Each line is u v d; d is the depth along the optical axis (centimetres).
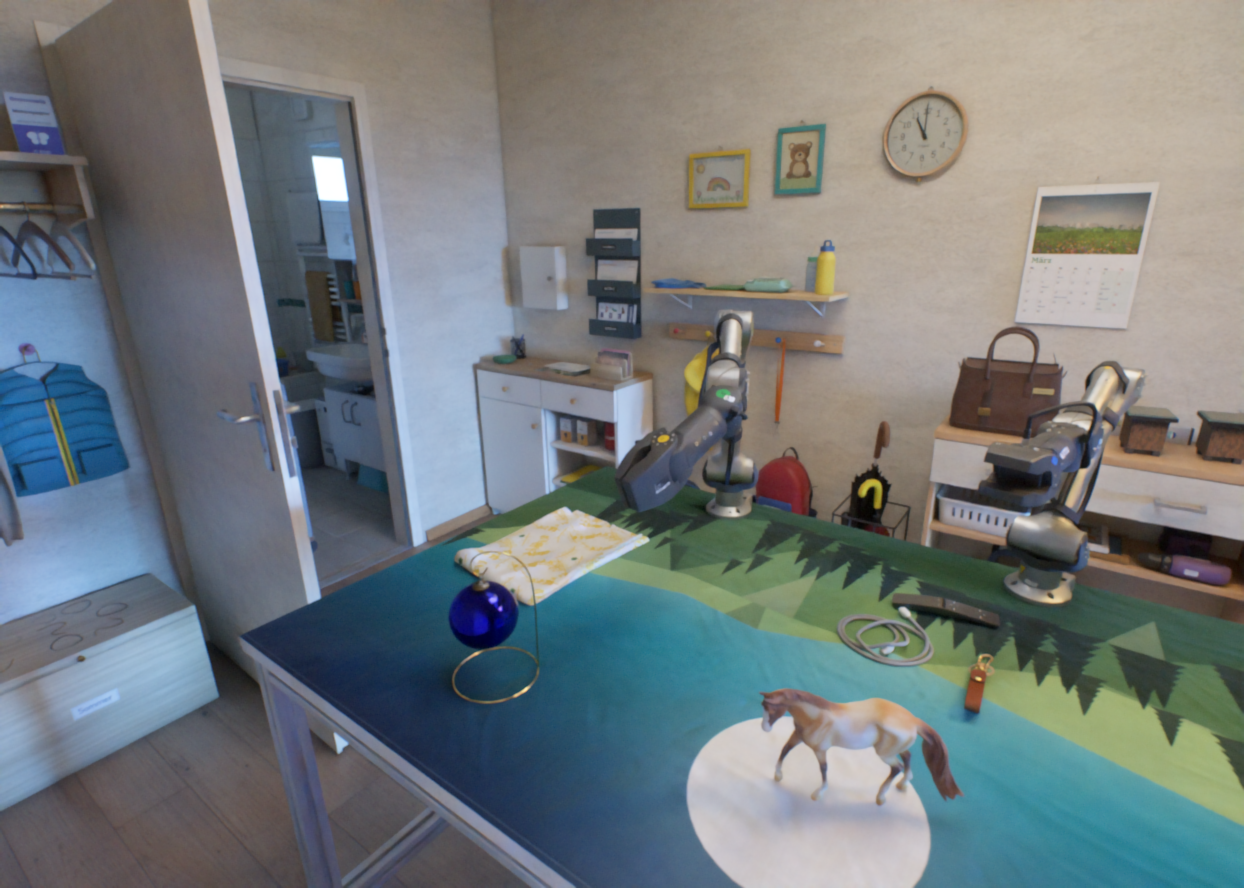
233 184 144.7
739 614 112.0
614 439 302.4
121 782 183.5
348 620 111.4
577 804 75.1
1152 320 193.3
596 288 303.1
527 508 156.1
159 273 180.2
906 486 249.2
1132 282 192.9
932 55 207.9
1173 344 191.9
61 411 194.7
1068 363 208.3
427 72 282.6
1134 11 178.2
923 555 131.5
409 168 283.5
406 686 95.0
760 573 125.3
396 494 314.7
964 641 104.0
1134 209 188.4
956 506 215.8
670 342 294.7
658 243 284.8
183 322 178.6
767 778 78.4
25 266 188.1
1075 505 114.4
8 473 156.4
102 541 214.8
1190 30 173.0
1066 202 197.1
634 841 70.4
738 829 71.7
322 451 432.1
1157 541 205.0
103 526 214.3
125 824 170.4
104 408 204.9
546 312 334.2
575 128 294.3
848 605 114.3
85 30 168.0
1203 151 177.5
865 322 242.0
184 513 224.1
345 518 353.4
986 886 65.2
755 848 69.5
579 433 311.6
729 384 112.6
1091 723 86.5
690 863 67.9
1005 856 68.3
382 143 271.3
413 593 119.6
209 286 161.6
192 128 145.1
